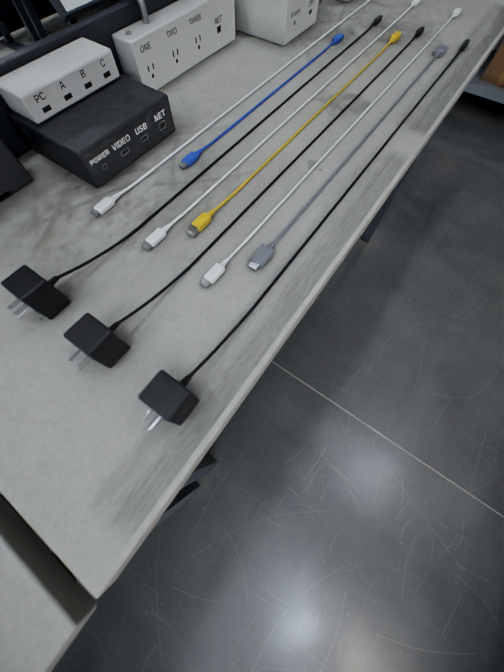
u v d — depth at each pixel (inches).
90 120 15.88
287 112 19.92
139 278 14.01
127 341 12.59
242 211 15.72
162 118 17.60
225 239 15.06
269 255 14.13
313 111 19.97
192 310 13.25
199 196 16.41
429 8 27.10
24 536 10.27
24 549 9.78
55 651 8.41
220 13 21.87
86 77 16.26
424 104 20.35
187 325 12.93
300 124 19.33
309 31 25.07
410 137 18.75
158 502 10.01
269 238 15.09
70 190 16.61
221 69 22.34
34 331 12.79
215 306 13.35
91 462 10.54
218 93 20.92
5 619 8.71
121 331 12.80
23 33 24.84
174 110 20.00
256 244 14.92
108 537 9.58
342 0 27.57
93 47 16.50
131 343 12.55
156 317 13.10
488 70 68.14
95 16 17.41
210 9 21.02
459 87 21.29
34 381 11.83
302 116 19.72
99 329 10.67
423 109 20.09
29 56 15.73
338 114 19.57
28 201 16.22
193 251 14.72
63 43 16.62
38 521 9.77
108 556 9.36
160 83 20.93
